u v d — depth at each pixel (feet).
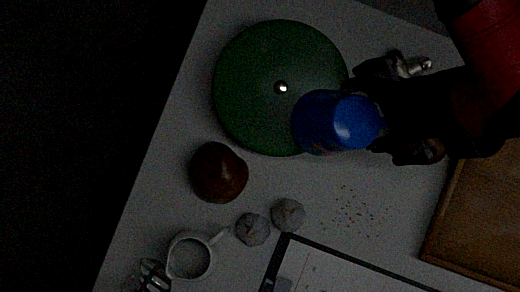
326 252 6.040
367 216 6.033
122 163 8.526
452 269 5.877
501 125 4.196
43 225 8.571
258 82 5.741
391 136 4.845
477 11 3.993
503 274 5.982
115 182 8.534
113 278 6.108
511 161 5.958
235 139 6.050
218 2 6.028
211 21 6.033
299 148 5.749
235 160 5.857
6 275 8.599
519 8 4.032
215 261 5.845
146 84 8.496
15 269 8.594
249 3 6.020
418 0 8.380
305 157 6.037
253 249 6.068
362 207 6.033
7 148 8.562
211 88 6.046
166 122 6.064
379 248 6.037
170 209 6.080
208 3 6.030
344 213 6.038
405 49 5.992
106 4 8.487
